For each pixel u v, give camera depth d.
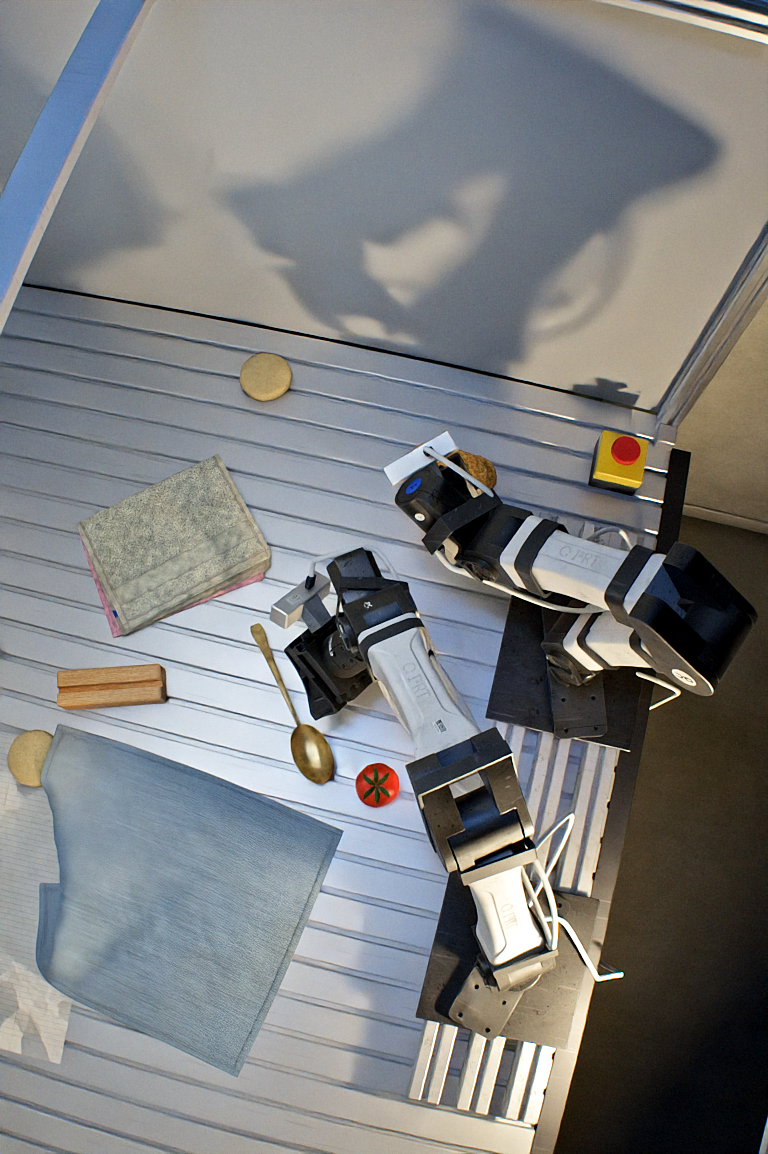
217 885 1.247
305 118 0.970
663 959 1.996
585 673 1.148
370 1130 1.174
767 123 0.809
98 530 1.346
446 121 0.927
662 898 2.028
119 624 1.320
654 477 1.382
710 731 2.116
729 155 0.865
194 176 1.113
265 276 1.307
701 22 0.690
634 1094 1.925
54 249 1.352
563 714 1.243
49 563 1.371
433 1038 1.160
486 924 0.979
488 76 0.851
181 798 1.275
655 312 1.162
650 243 1.034
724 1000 1.970
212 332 1.446
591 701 1.247
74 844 1.245
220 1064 1.189
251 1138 1.168
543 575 0.978
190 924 1.235
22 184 0.606
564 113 0.874
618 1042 1.954
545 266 1.131
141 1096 1.180
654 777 2.093
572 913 1.190
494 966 1.023
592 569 0.923
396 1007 1.208
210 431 1.406
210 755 1.291
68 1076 1.186
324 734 1.297
